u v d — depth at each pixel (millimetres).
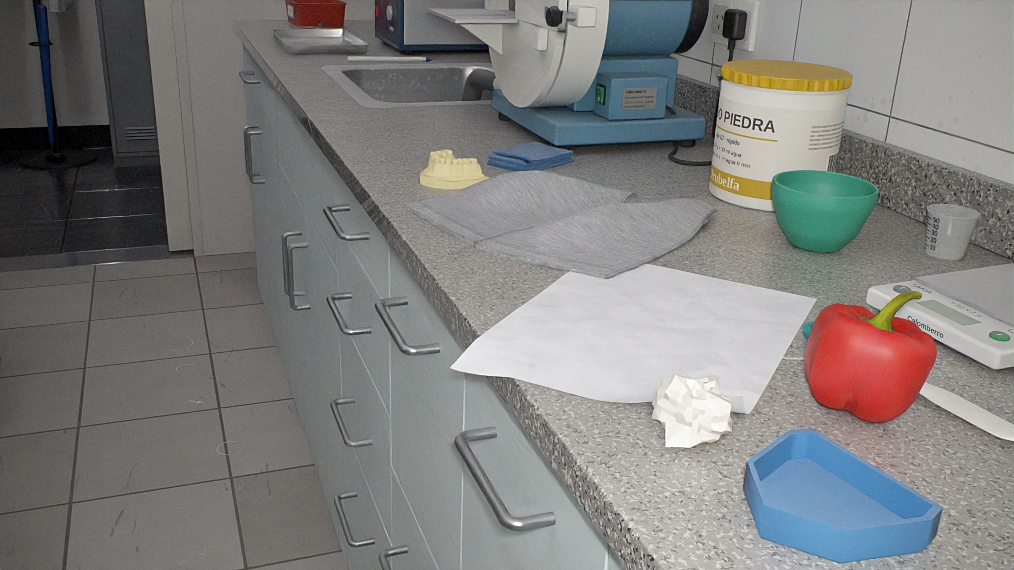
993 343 714
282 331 2357
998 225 971
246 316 2943
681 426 590
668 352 726
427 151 1295
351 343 1432
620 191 1057
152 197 4062
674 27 1355
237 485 2094
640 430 616
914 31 1080
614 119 1310
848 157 1173
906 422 640
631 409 642
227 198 3382
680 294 839
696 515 531
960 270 928
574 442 599
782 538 506
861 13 1158
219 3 3142
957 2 1019
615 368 697
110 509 1995
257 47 2141
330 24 2511
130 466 2148
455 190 1122
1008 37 963
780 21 1307
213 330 2839
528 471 734
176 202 3380
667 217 996
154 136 4488
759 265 919
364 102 1589
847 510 534
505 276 865
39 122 4717
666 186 1174
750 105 1059
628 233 956
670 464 579
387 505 1285
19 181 4208
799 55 1276
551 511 695
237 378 2561
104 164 4525
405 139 1356
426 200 1062
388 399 1212
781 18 1304
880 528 492
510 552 796
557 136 1286
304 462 2190
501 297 818
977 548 513
